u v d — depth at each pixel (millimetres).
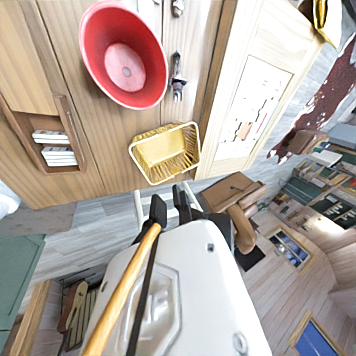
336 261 3629
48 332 1516
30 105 175
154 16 199
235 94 306
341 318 2753
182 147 388
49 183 284
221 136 386
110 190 371
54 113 191
